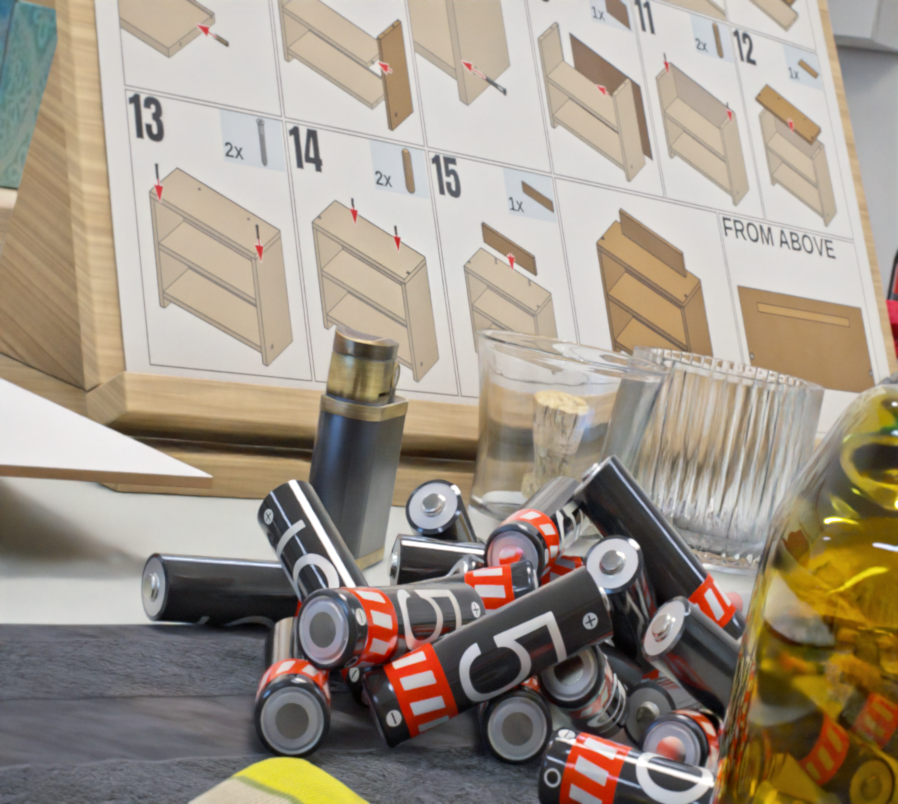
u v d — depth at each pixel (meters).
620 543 0.441
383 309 0.696
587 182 0.791
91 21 0.642
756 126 0.882
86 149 0.628
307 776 0.307
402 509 0.671
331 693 0.410
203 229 0.651
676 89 0.848
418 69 0.741
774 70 0.904
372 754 0.374
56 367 0.714
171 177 0.647
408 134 0.728
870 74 3.513
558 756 0.356
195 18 0.672
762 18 0.910
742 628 0.456
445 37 0.756
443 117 0.744
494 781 0.373
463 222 0.736
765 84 0.896
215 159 0.662
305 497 0.423
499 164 0.758
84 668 0.390
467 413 0.692
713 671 0.395
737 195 0.858
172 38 0.663
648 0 0.852
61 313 0.714
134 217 0.632
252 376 0.648
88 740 0.346
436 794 0.358
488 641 0.377
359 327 0.686
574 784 0.354
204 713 0.378
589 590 0.380
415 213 0.720
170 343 0.629
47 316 0.721
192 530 0.566
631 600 0.438
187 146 0.655
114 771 0.333
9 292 0.745
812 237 0.889
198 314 0.640
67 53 0.636
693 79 0.859
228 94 0.674
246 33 0.687
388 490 0.572
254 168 0.673
